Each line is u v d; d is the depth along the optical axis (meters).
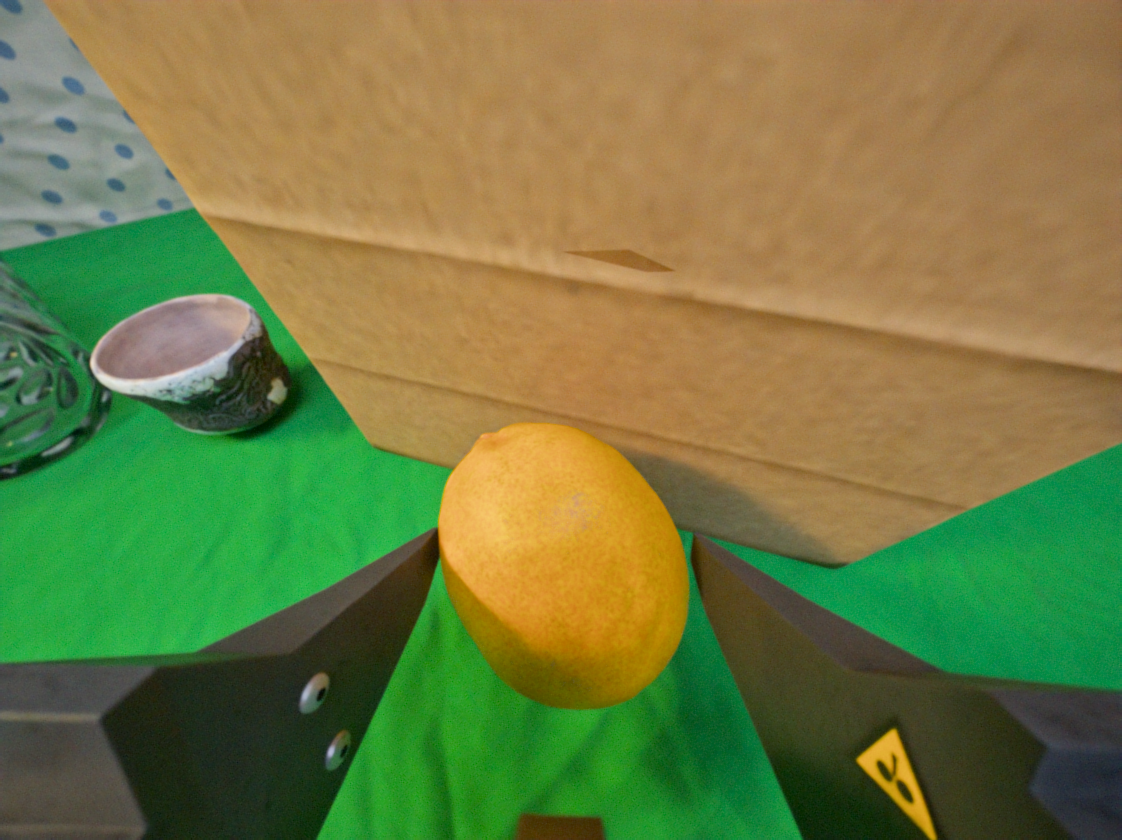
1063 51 0.054
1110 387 0.088
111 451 0.236
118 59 0.090
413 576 0.103
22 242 0.374
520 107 0.076
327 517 0.212
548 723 0.159
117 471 0.228
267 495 0.220
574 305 0.111
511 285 0.111
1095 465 0.242
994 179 0.066
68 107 0.344
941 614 0.188
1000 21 0.053
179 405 0.201
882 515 0.152
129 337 0.214
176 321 0.230
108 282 0.342
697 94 0.067
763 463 0.146
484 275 0.111
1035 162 0.063
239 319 0.237
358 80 0.080
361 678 0.084
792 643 0.075
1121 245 0.068
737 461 0.149
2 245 0.368
